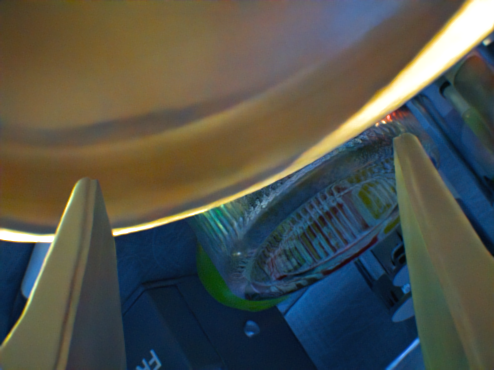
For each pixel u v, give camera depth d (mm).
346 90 441
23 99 381
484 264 137
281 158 430
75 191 161
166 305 778
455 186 864
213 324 793
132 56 419
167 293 787
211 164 422
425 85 441
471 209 857
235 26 437
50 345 136
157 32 425
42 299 143
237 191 422
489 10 431
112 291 163
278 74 441
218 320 799
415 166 155
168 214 406
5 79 376
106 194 393
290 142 433
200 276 728
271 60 440
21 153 377
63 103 395
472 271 137
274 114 438
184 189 412
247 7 439
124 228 395
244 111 437
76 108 398
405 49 441
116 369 160
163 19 427
